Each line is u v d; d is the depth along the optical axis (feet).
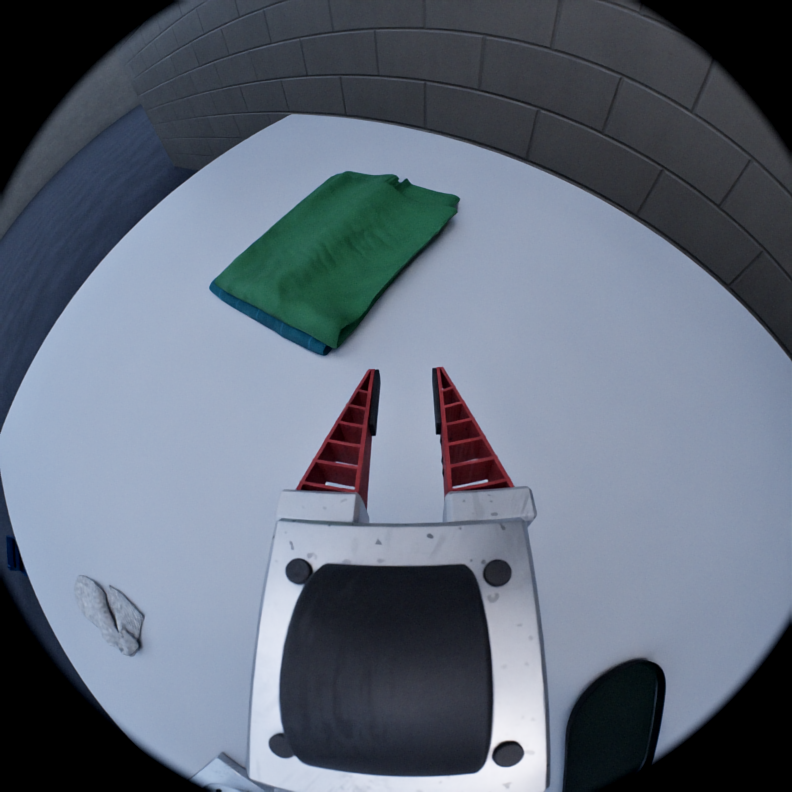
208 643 0.725
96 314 1.331
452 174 1.567
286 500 0.296
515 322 1.162
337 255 1.209
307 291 1.112
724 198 1.463
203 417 1.054
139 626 0.701
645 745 0.411
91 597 0.702
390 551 0.203
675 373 1.061
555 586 0.803
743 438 0.920
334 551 0.204
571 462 0.955
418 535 0.212
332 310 1.065
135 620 0.704
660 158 1.682
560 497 0.914
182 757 0.424
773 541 0.692
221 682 0.661
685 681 0.533
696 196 1.686
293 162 1.725
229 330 1.197
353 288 1.172
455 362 1.105
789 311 1.503
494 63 1.828
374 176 1.523
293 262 1.163
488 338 1.138
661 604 0.718
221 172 1.796
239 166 1.797
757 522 0.756
